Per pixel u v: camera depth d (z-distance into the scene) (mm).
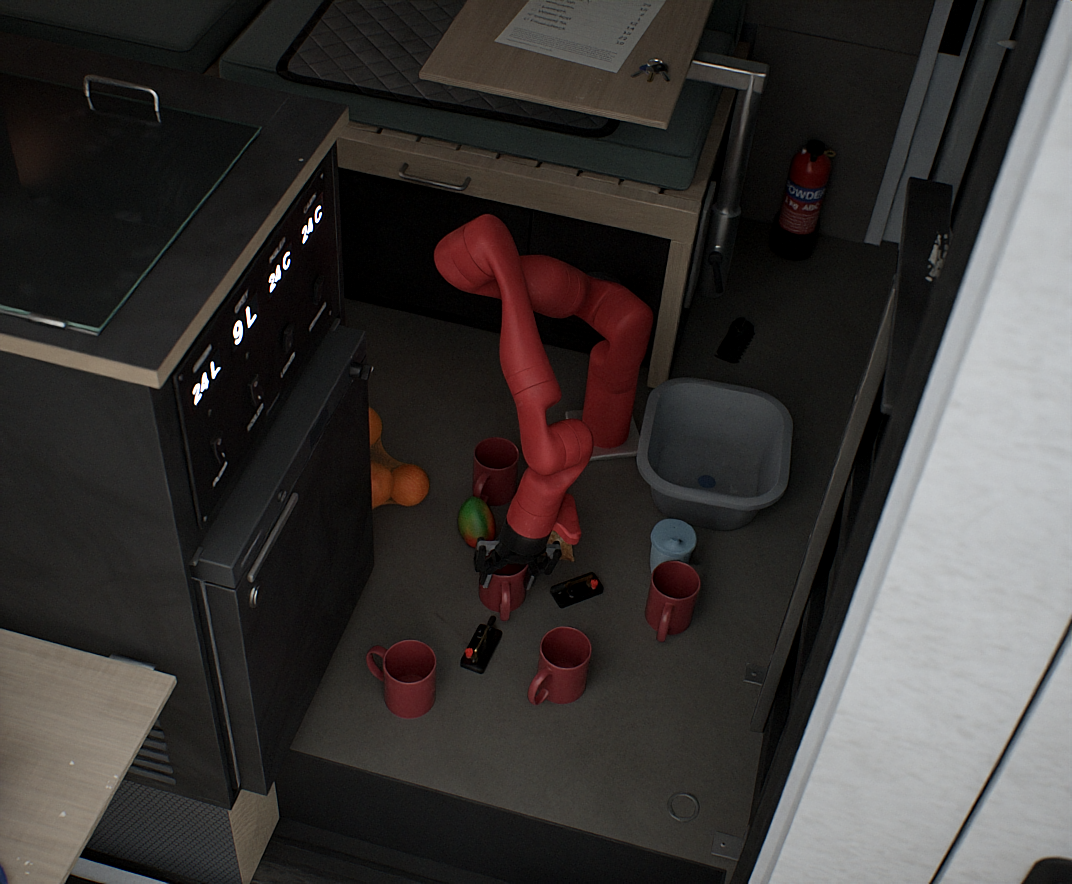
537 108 2357
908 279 1397
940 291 902
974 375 892
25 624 1658
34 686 1593
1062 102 771
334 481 1829
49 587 1584
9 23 2469
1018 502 945
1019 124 822
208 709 1686
